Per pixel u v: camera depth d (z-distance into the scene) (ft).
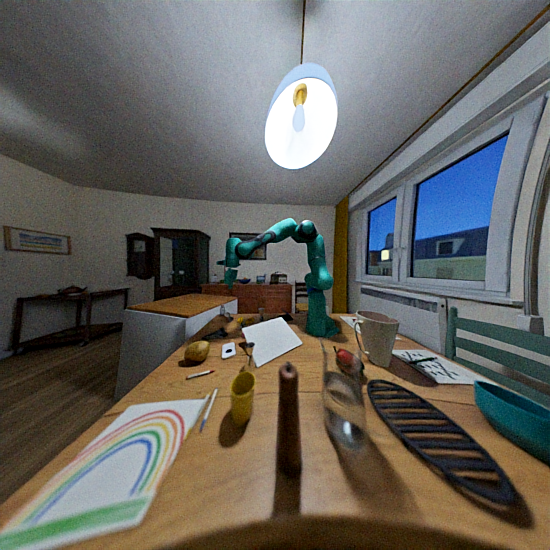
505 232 3.150
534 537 0.881
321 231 8.465
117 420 1.204
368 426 1.128
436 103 3.826
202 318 3.487
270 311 6.765
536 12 3.024
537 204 2.777
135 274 7.392
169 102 3.676
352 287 7.212
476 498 0.932
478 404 1.304
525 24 3.099
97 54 3.234
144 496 0.860
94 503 0.877
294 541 0.781
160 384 1.468
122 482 0.915
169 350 3.235
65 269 7.333
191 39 2.851
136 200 7.842
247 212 8.186
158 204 7.901
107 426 1.181
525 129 3.159
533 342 2.236
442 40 3.008
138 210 7.850
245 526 0.768
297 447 0.890
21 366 5.703
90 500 0.888
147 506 0.834
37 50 3.409
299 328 2.691
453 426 1.231
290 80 1.630
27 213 6.594
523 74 2.944
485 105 3.219
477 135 3.674
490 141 3.515
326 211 8.468
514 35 3.171
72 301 7.558
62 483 0.965
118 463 0.985
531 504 0.971
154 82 3.404
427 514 0.846
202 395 1.322
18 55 3.552
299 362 1.735
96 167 6.188
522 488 1.016
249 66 3.035
